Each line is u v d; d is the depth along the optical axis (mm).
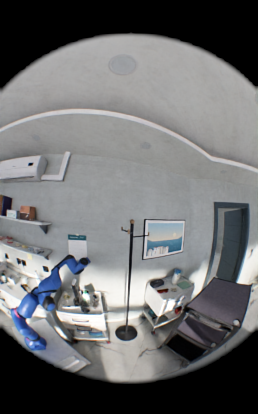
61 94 324
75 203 1015
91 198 1075
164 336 564
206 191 1473
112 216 1132
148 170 1331
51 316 361
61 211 957
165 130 703
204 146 938
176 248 1354
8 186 681
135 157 1169
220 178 1324
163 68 172
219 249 3448
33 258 764
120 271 1097
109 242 1095
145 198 1277
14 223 708
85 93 398
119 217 1155
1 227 593
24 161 646
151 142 865
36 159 707
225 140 674
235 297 291
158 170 1385
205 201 1465
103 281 1018
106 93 438
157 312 766
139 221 1226
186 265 1425
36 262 771
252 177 847
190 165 1179
